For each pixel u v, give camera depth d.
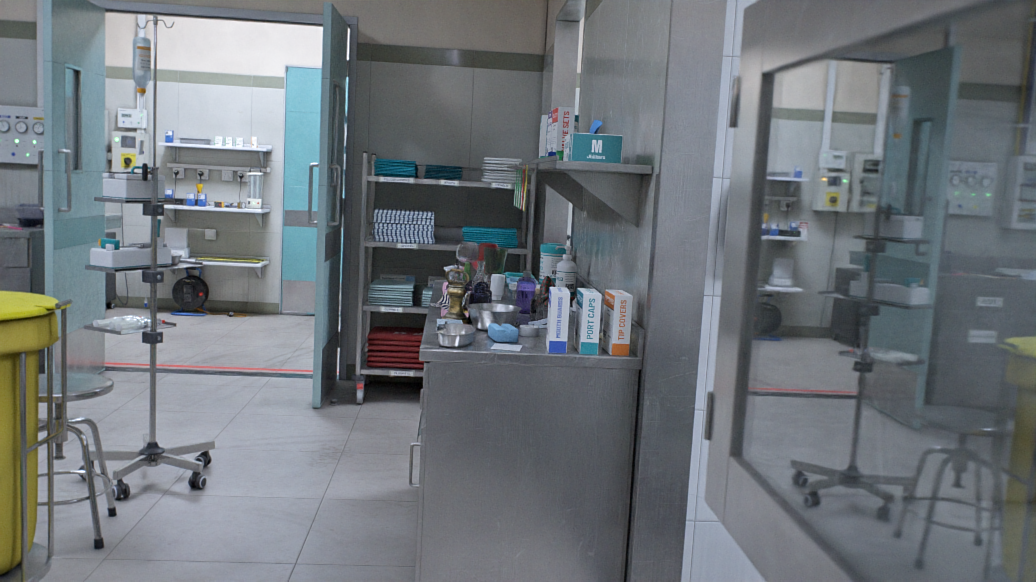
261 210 7.459
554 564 2.319
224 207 7.588
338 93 5.036
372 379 5.606
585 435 2.283
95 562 2.903
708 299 2.362
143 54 3.500
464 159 5.480
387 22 5.360
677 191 2.171
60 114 4.707
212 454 4.035
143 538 3.106
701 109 2.151
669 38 2.132
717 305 2.366
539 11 5.410
